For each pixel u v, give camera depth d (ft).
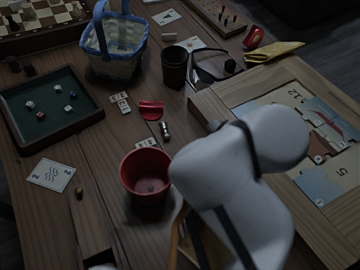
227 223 0.812
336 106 2.277
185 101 2.511
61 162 2.158
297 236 1.742
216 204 0.859
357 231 1.729
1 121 2.375
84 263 1.675
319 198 1.839
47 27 2.763
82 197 1.866
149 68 2.748
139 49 2.363
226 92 2.361
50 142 2.221
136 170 1.991
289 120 0.949
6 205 2.664
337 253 1.657
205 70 2.736
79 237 1.723
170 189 2.035
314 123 2.181
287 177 1.921
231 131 0.927
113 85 2.617
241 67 2.762
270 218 0.862
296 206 1.808
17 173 2.106
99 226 1.760
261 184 0.904
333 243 1.686
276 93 2.390
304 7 6.373
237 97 2.330
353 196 1.850
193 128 2.343
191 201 0.908
